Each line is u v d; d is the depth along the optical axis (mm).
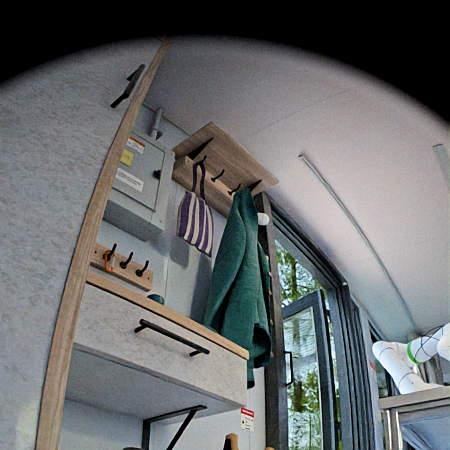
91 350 533
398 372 1501
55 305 260
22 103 223
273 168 1439
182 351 663
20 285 238
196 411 805
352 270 2202
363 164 1284
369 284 2324
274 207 1654
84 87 283
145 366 596
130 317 584
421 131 943
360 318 2528
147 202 892
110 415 853
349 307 2190
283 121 1124
